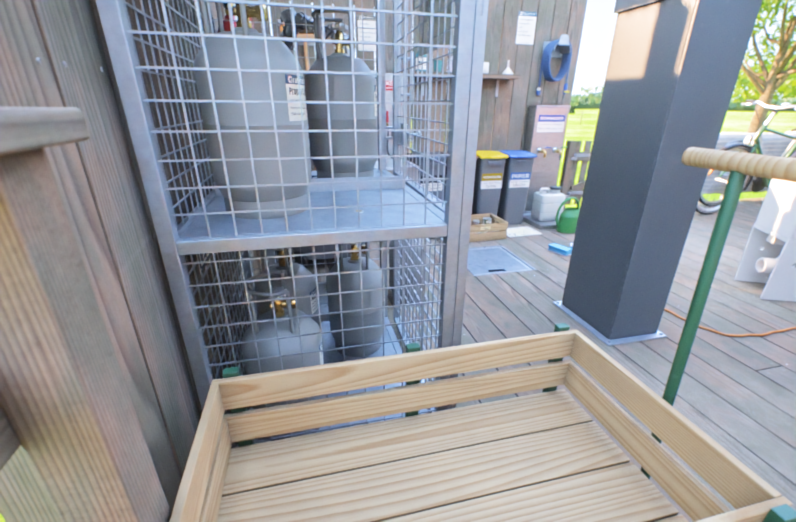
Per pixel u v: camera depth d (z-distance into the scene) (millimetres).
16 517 546
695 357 1720
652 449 759
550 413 959
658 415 738
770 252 2394
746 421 1372
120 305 610
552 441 879
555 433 900
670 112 1426
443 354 881
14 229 304
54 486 402
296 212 952
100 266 563
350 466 813
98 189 578
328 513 719
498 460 830
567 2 3374
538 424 925
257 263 2194
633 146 1593
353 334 1539
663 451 739
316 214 955
